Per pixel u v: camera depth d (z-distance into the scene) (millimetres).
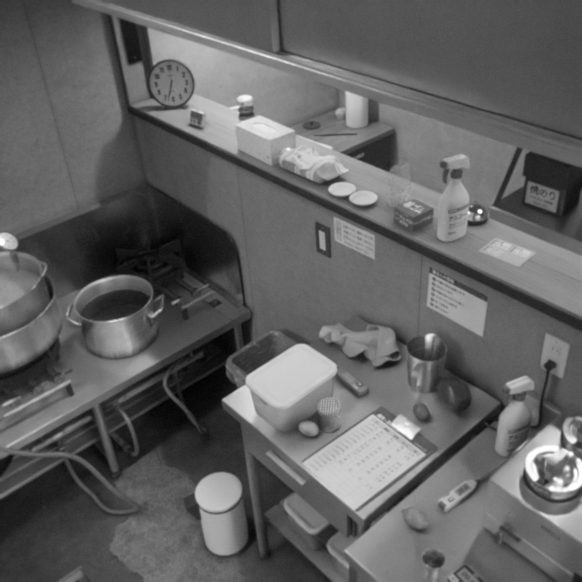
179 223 3254
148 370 2831
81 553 2707
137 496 2912
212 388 3412
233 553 2660
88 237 3217
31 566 2673
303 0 969
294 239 2615
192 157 2932
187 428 3207
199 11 1132
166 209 3295
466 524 1789
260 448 2164
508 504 1652
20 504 2911
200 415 3269
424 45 846
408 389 2194
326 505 1981
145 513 2841
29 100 2849
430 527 1788
